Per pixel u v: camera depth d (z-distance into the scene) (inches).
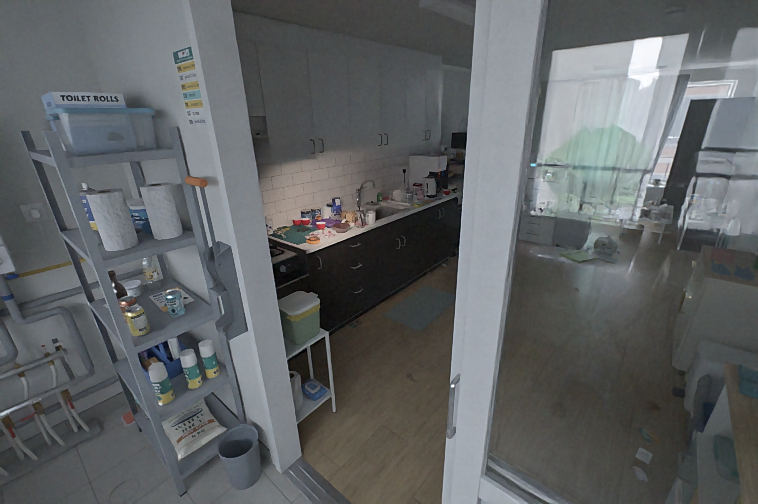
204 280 64.66
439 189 155.56
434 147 171.74
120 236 50.76
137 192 75.33
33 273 67.84
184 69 44.96
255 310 55.52
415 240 136.03
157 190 53.11
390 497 64.36
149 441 72.49
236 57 44.48
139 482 68.25
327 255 99.93
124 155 46.93
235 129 46.47
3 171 62.58
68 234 59.68
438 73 139.44
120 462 72.39
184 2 39.72
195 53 41.55
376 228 115.16
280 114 88.88
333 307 107.08
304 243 97.18
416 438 76.01
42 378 73.54
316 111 97.37
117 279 78.57
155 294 69.22
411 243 134.21
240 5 72.26
